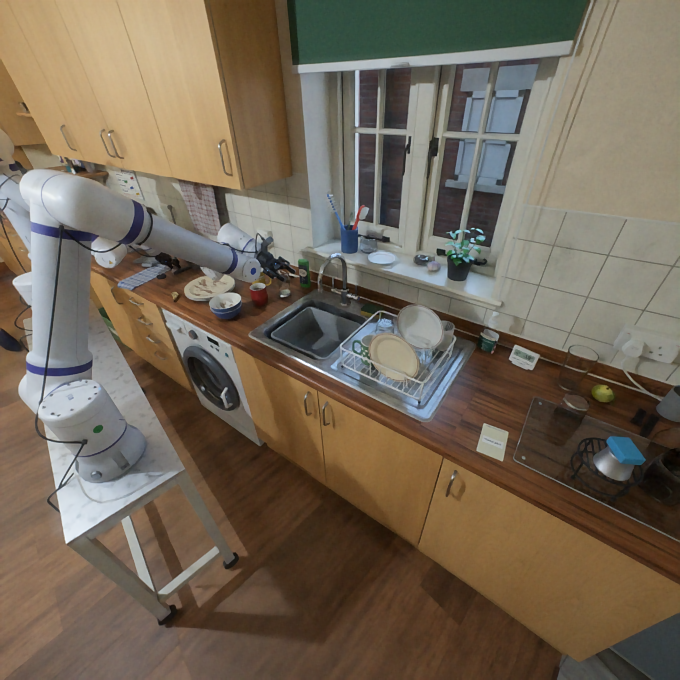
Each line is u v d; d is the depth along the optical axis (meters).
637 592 0.866
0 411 2.365
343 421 1.295
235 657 1.315
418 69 1.231
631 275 1.019
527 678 1.258
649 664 1.196
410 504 1.319
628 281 1.031
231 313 1.534
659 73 0.805
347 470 1.489
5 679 1.311
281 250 1.903
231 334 1.489
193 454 2.041
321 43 1.188
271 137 1.413
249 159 1.362
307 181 1.555
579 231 1.039
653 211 0.923
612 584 0.902
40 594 1.507
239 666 1.296
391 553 1.583
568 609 1.066
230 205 1.965
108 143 1.808
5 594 1.516
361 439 1.285
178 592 1.485
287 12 1.224
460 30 0.952
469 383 1.212
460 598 1.440
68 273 0.940
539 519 0.938
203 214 2.043
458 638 1.341
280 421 1.645
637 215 0.945
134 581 1.149
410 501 1.307
